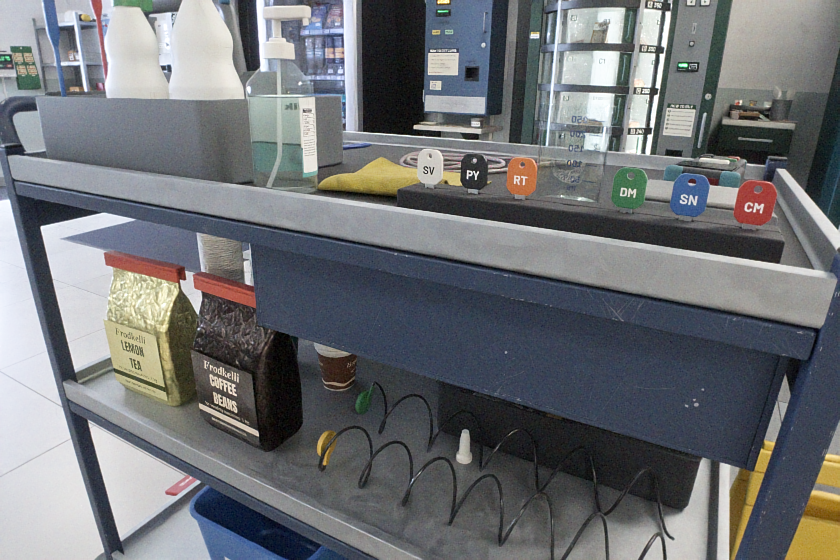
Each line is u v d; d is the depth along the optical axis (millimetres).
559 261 361
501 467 689
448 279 409
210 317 708
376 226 427
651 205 462
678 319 334
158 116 573
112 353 811
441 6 3016
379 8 3139
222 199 505
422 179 469
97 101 617
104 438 1602
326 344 537
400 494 640
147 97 637
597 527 595
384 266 435
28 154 721
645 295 342
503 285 388
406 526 593
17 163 679
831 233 380
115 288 798
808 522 674
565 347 410
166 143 579
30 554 1187
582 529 511
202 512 887
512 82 3210
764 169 728
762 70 2880
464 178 449
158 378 776
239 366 670
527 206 409
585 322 396
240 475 640
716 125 3076
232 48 592
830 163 2427
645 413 395
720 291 317
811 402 309
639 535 584
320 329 535
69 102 644
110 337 799
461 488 652
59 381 817
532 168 418
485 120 3368
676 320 335
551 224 403
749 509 698
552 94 2638
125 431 759
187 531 1034
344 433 751
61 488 1393
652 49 2420
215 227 522
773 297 304
